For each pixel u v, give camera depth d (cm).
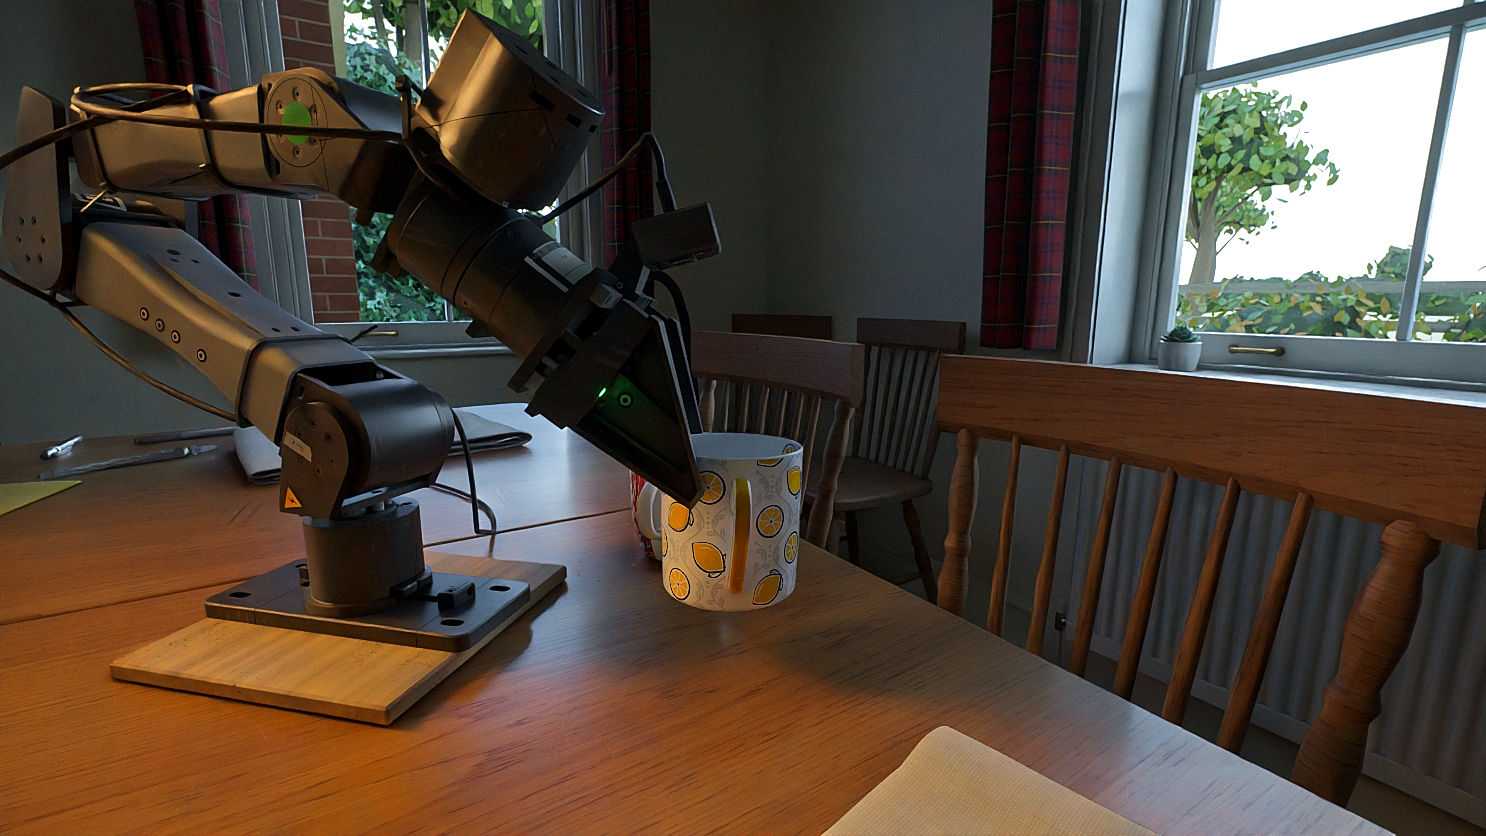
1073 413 65.0
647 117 215.8
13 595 46.6
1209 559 54.8
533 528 60.3
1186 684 55.5
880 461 223.3
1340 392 46.8
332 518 39.8
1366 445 45.6
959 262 188.3
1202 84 149.8
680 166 240.3
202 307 39.9
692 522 34.5
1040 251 152.7
